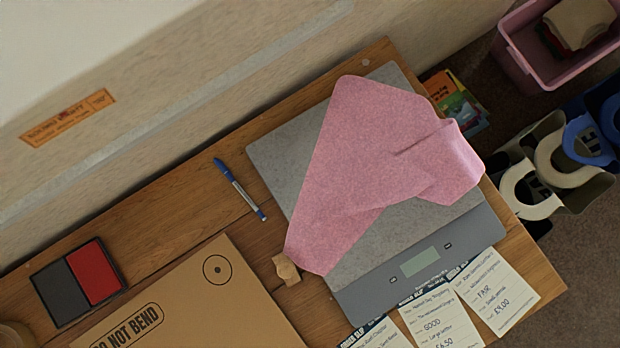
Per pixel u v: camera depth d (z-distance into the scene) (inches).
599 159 61.43
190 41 26.48
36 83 22.59
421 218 39.55
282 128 40.31
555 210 66.49
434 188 39.53
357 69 42.77
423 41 56.55
